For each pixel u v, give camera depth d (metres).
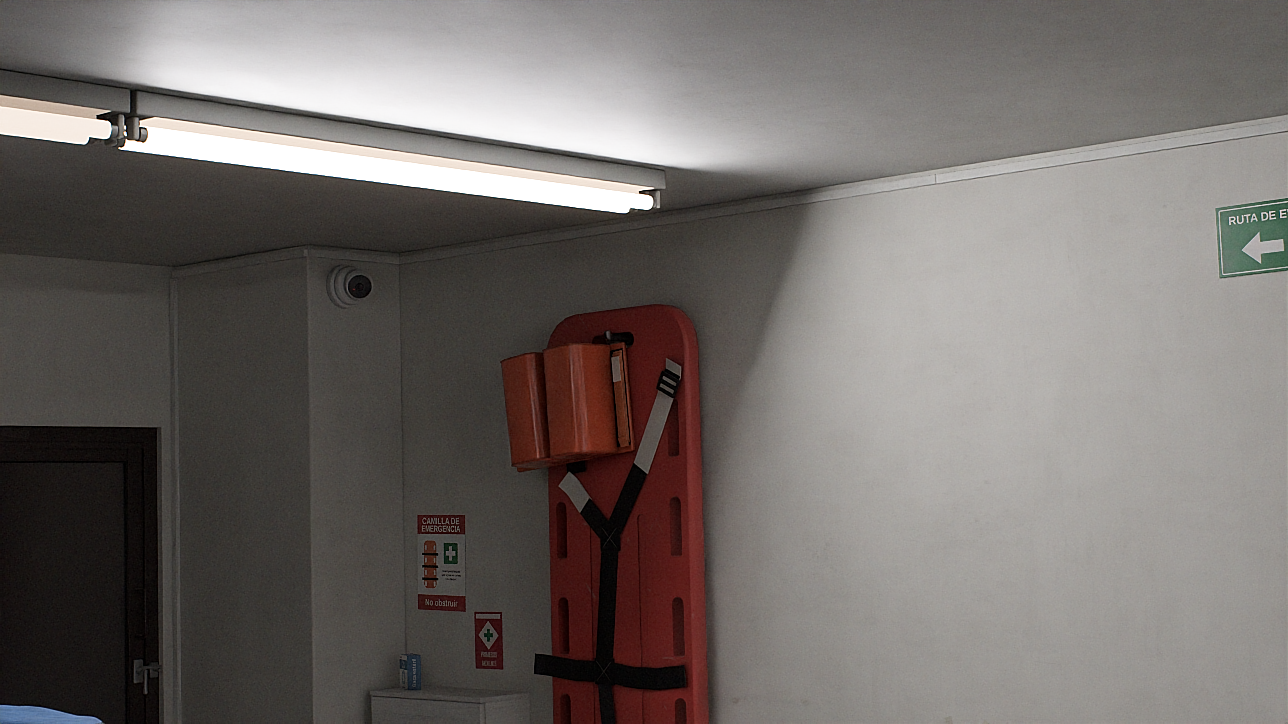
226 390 5.311
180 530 5.427
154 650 5.395
